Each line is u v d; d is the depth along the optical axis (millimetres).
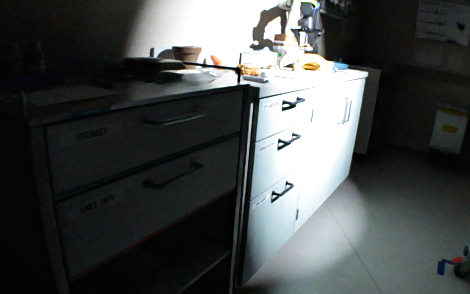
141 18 1161
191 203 856
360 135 3167
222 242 1128
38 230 522
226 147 933
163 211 768
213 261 1045
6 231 656
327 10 2514
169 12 1267
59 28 909
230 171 983
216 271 1356
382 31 3680
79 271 593
